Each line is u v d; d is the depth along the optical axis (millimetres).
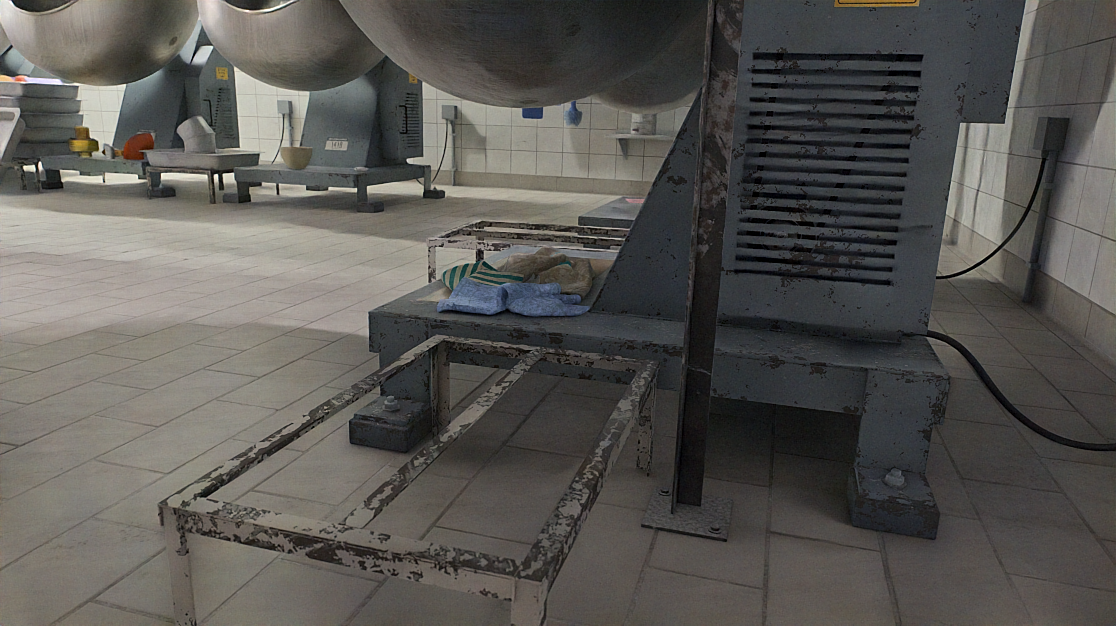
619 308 1386
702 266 1037
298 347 1823
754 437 1389
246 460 821
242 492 1135
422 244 3266
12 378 1566
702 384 1077
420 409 1328
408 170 4732
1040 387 1705
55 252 2855
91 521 1045
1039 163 2586
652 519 1083
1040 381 1745
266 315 2095
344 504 1110
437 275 2663
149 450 1262
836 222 1135
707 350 1063
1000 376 1771
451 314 1357
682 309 1353
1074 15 2400
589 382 1647
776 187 1148
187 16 4519
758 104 1127
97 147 4742
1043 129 2392
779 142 1241
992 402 1603
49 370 1618
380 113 4626
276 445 861
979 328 2187
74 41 4223
